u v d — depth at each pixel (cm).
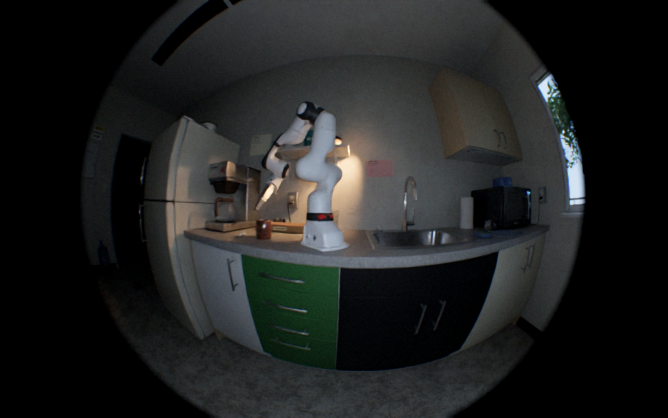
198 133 75.3
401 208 107.0
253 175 106.4
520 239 35.8
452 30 48.7
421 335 45.7
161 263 56.9
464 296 44.0
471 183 97.8
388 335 48.5
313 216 66.6
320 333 53.1
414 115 108.3
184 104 147.8
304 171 62.9
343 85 118.9
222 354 49.1
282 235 83.7
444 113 90.7
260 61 119.4
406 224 96.8
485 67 64.0
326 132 67.6
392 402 21.9
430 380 29.8
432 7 32.5
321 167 66.5
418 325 43.2
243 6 38.3
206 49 72.0
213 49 77.0
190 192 74.4
